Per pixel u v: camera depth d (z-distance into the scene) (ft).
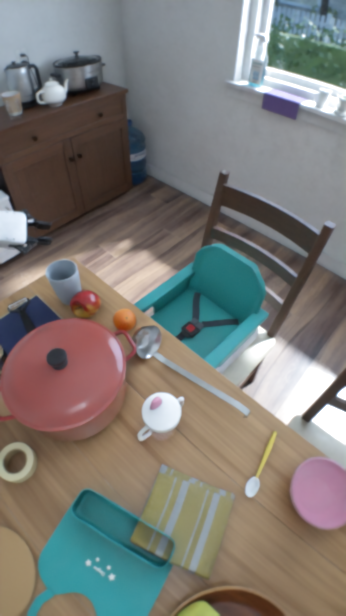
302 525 1.785
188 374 2.351
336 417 4.683
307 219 6.403
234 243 3.563
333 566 1.632
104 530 1.744
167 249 6.976
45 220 6.688
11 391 1.849
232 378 3.398
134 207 7.941
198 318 3.505
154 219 7.647
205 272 3.531
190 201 8.167
